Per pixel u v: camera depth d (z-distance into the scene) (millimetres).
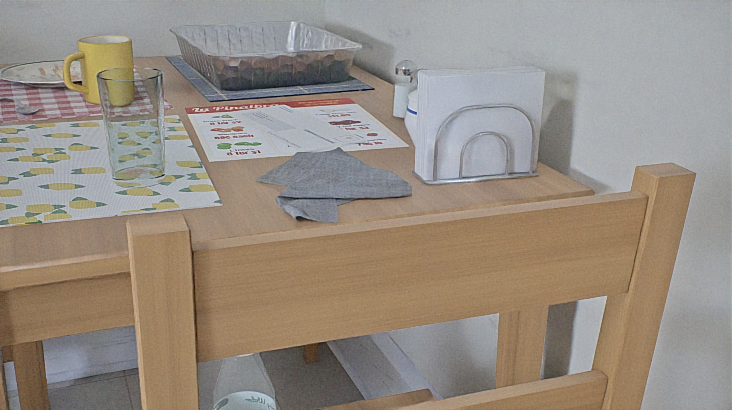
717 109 842
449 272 533
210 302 483
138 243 448
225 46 1688
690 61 868
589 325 1090
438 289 536
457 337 1463
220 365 2023
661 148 924
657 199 561
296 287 499
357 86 1472
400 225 506
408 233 509
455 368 1485
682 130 891
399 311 533
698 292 897
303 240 486
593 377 630
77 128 1186
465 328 1429
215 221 872
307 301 506
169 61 1659
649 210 564
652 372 984
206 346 496
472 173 1009
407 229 507
